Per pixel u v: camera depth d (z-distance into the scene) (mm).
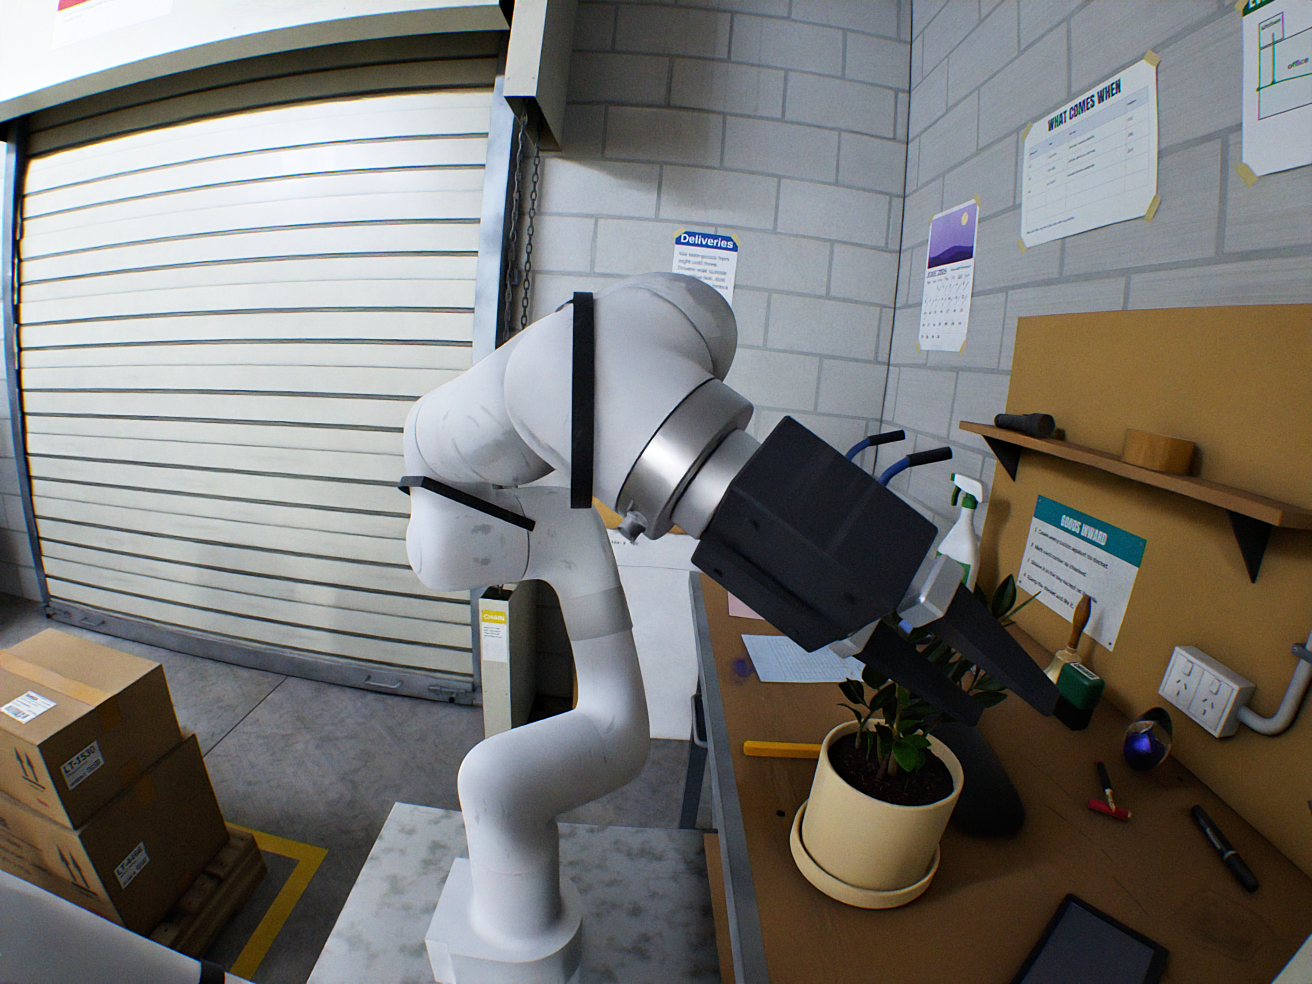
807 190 1764
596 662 485
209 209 1698
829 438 1975
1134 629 719
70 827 690
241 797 1420
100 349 1804
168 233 1712
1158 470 618
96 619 2041
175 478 1918
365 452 1909
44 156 1609
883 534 210
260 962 946
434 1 1224
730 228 1802
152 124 1619
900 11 1583
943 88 1422
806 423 1962
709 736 691
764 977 360
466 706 2097
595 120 1708
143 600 2029
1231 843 435
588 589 488
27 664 820
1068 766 604
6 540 2092
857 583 202
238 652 2058
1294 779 413
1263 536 500
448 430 330
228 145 1650
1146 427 724
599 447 236
